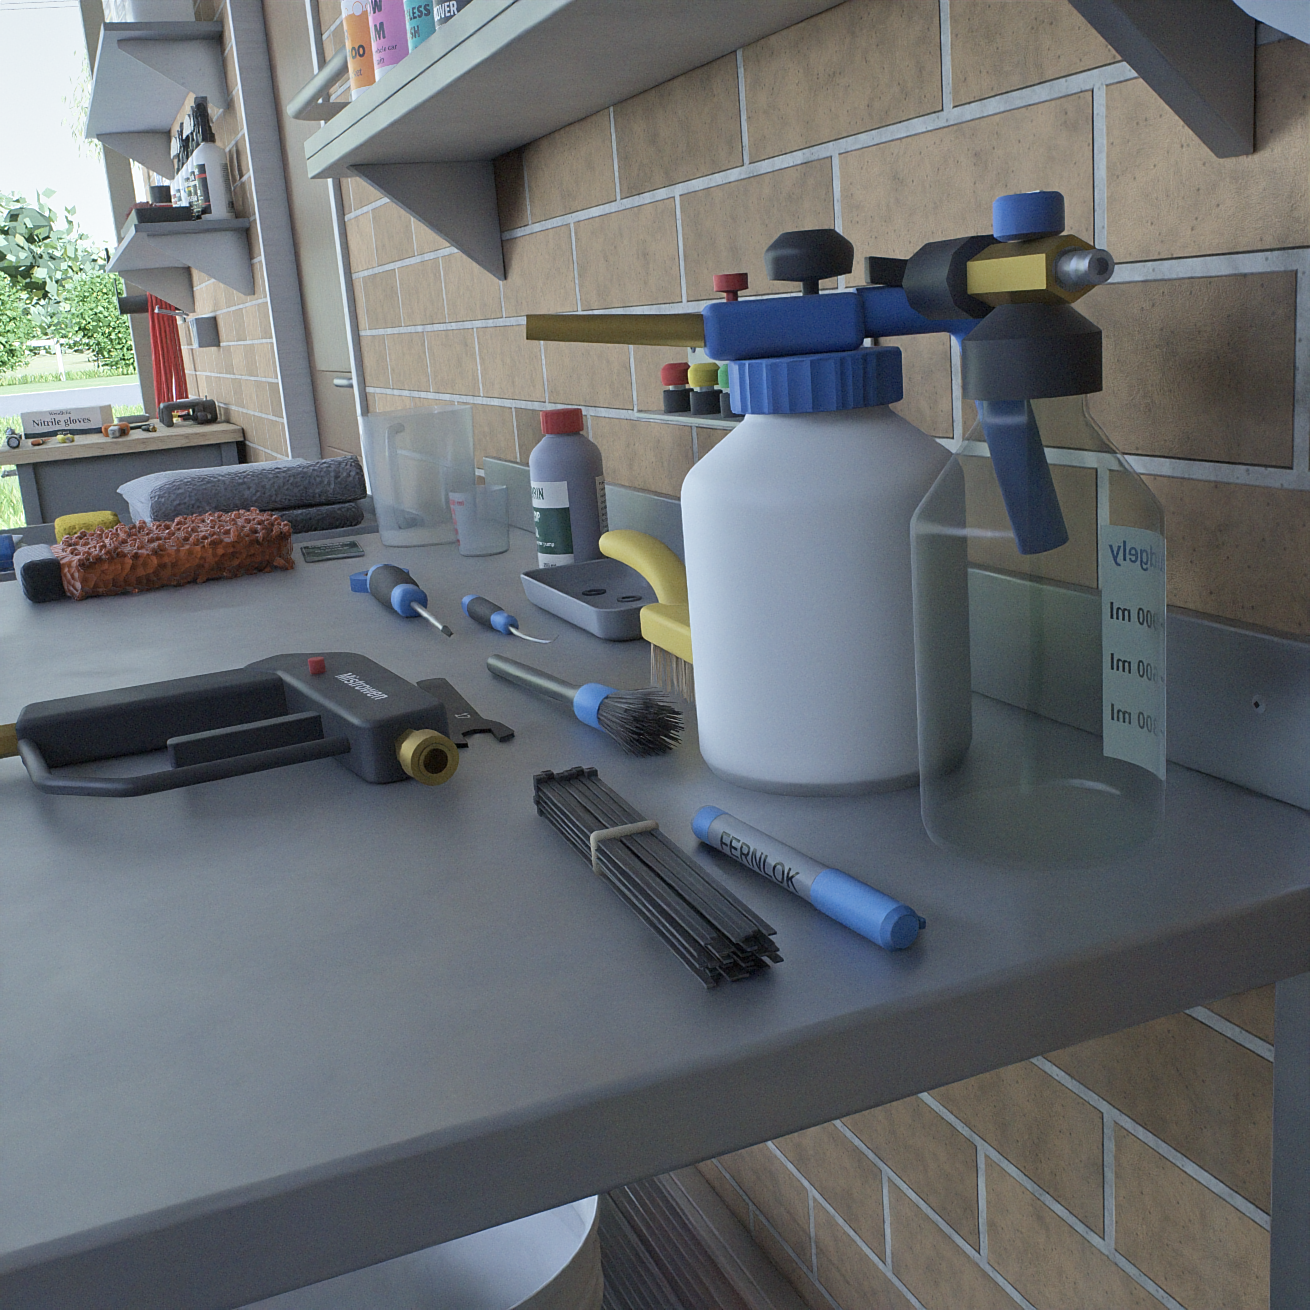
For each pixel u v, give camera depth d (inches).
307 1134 16.11
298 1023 18.74
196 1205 15.01
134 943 21.69
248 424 147.40
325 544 60.05
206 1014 19.20
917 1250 39.20
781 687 25.14
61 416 160.99
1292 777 23.22
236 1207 15.12
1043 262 20.08
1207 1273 28.03
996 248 22.04
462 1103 16.49
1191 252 24.17
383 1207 15.76
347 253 87.83
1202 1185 27.75
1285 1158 22.73
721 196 40.00
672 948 19.87
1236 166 22.99
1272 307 22.77
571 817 23.77
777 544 24.54
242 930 21.84
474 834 25.14
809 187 35.48
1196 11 21.64
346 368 102.93
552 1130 16.39
